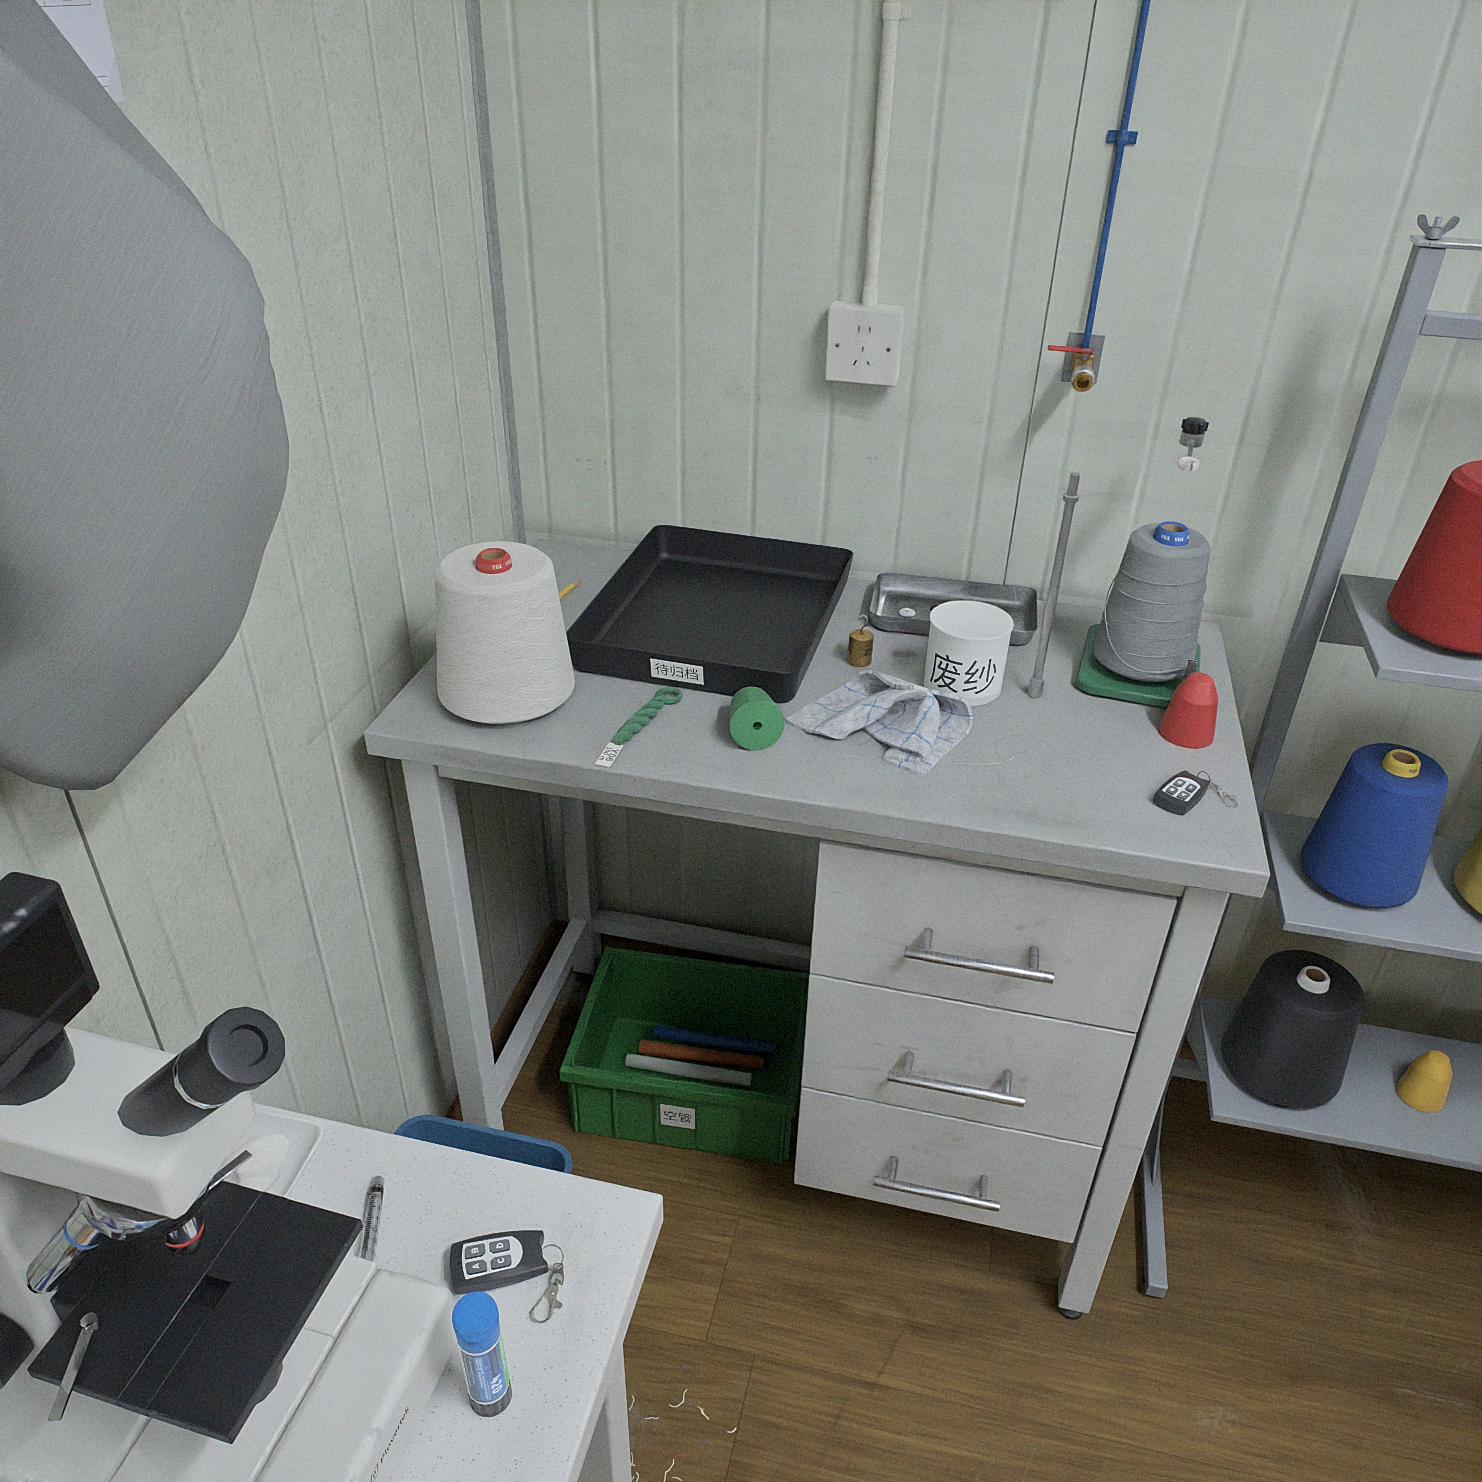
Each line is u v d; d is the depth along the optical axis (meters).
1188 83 1.200
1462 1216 1.701
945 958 1.213
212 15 0.923
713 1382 1.488
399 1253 0.809
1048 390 1.397
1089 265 1.313
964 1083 1.365
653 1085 1.685
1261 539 1.433
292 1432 0.651
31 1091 0.537
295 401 1.108
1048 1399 1.477
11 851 0.851
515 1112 1.824
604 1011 1.888
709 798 1.184
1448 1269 1.632
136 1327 0.612
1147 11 1.168
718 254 1.401
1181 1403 1.476
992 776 1.198
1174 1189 1.731
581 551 1.615
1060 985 1.251
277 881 1.200
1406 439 1.334
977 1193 1.466
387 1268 0.799
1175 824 1.138
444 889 1.389
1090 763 1.220
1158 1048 1.265
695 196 1.371
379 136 1.179
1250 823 1.141
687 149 1.345
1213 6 1.160
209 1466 0.635
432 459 1.392
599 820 1.930
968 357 1.398
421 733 1.243
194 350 0.636
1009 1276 1.614
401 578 1.363
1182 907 1.158
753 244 1.385
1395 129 1.179
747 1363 1.509
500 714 1.231
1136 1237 1.666
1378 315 1.273
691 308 1.443
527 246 1.449
